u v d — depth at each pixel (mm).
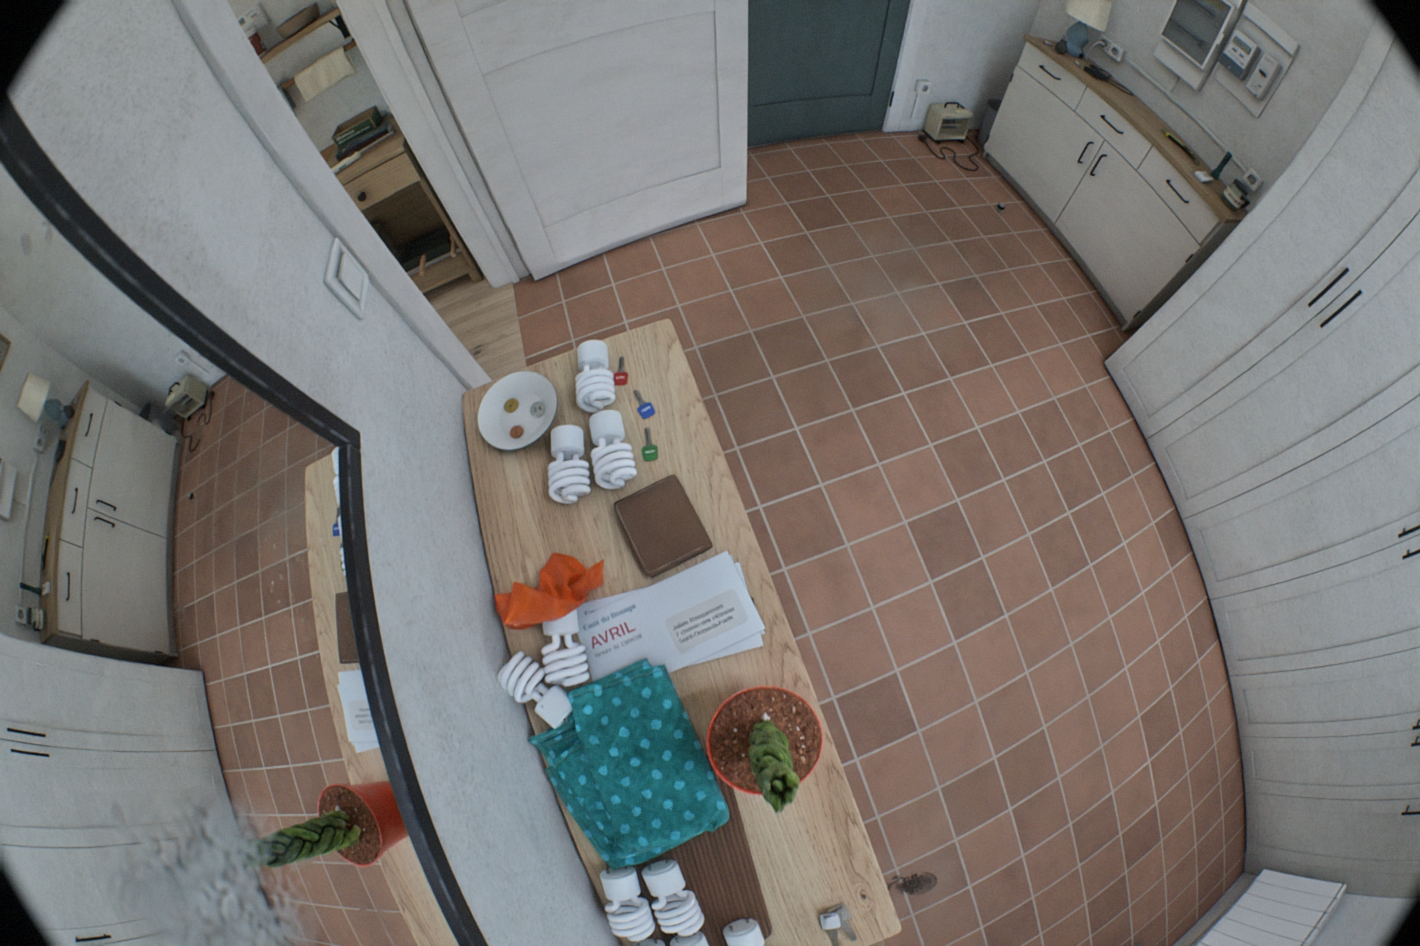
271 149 285
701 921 450
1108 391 1588
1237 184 855
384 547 426
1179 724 1163
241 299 265
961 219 1875
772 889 496
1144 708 1204
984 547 1421
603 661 596
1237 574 1138
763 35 1474
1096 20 1009
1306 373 710
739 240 1831
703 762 533
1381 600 464
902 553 1427
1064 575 1377
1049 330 1679
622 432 660
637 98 1261
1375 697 420
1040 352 1645
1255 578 1044
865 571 1415
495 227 1534
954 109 1910
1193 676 1213
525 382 709
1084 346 1655
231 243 248
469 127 1094
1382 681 403
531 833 462
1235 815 968
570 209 1571
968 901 1055
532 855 437
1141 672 1247
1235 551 1140
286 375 324
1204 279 996
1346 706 551
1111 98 1127
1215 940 597
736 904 487
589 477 679
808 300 1725
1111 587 1352
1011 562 1402
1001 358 1636
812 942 465
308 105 1004
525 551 648
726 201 1836
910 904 1073
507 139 1202
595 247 1783
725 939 468
